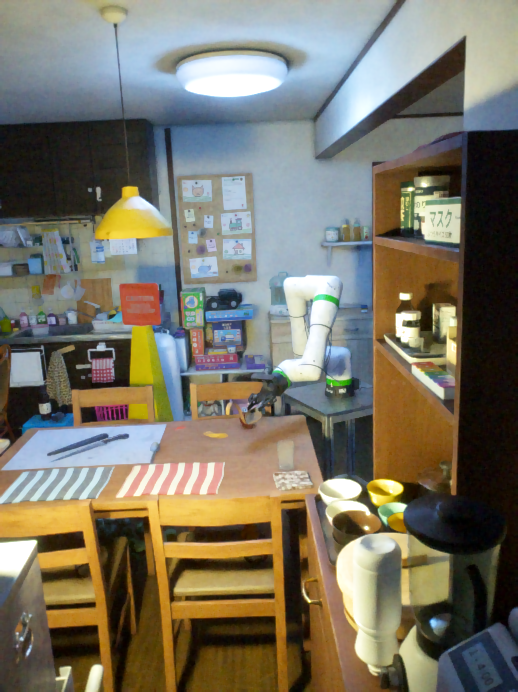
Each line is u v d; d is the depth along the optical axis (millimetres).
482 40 1392
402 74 2089
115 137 4290
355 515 1401
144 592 2631
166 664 1951
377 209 1510
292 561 2814
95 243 4496
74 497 2067
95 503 2027
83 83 3097
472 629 778
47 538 2824
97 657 2252
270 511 1800
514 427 968
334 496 1636
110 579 2029
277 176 4732
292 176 4735
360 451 4053
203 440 2548
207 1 1993
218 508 1783
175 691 1963
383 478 1680
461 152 984
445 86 3605
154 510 1793
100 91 3308
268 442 2493
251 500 1786
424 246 1100
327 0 2035
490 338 933
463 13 1500
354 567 990
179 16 2130
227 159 4694
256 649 2256
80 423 2990
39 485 2177
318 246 4866
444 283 1557
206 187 4726
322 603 1383
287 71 2811
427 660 873
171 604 1934
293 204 4785
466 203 885
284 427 2658
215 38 2414
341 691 1103
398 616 989
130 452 2451
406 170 1405
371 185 4766
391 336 1562
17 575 974
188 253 4842
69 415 4385
